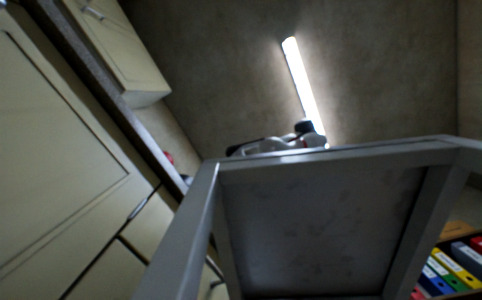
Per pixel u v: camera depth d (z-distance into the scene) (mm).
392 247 305
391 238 296
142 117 1348
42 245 172
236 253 326
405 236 285
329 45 1586
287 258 327
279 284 360
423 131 1876
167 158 448
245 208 281
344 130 1904
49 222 186
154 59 1687
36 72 241
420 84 1690
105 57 803
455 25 1493
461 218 1764
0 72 203
